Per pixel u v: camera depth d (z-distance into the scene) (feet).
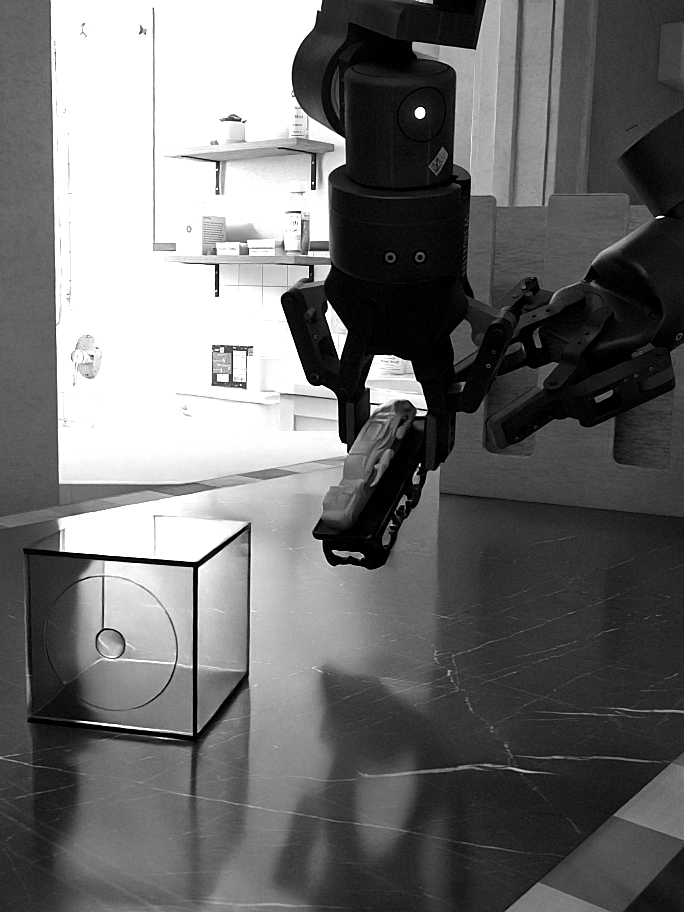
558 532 2.715
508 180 5.212
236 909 1.041
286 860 1.133
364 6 1.705
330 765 1.360
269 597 2.084
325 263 10.261
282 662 1.727
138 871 1.104
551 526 2.782
